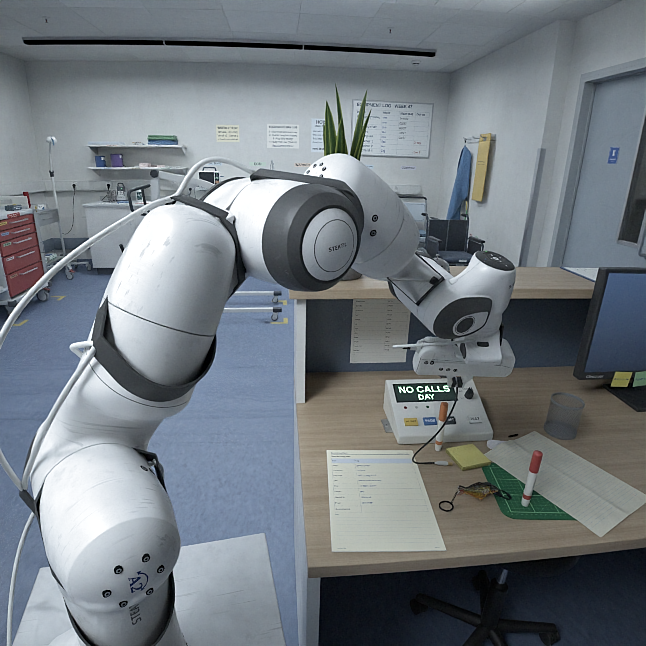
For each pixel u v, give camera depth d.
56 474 0.385
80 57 4.928
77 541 0.325
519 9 3.146
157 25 3.775
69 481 0.371
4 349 3.295
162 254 0.366
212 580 0.698
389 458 1.018
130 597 0.336
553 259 3.731
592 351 1.221
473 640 1.225
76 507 0.345
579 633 1.337
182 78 5.274
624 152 2.995
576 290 1.182
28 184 5.113
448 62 4.938
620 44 2.871
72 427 0.409
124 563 0.327
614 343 1.218
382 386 1.355
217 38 4.196
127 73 5.194
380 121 5.647
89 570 0.318
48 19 3.536
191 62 5.221
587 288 1.187
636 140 2.881
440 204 6.020
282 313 4.255
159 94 5.312
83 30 3.880
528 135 3.815
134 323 0.364
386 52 4.386
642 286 1.163
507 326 1.443
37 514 0.373
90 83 5.191
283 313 4.256
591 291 1.188
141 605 0.430
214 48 4.581
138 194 5.517
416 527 0.821
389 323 1.399
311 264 0.387
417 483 0.938
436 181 6.000
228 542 0.772
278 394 2.773
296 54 4.802
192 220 0.377
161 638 0.473
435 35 3.922
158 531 0.350
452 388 1.178
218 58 5.036
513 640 1.321
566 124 3.503
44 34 3.968
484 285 0.704
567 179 3.496
